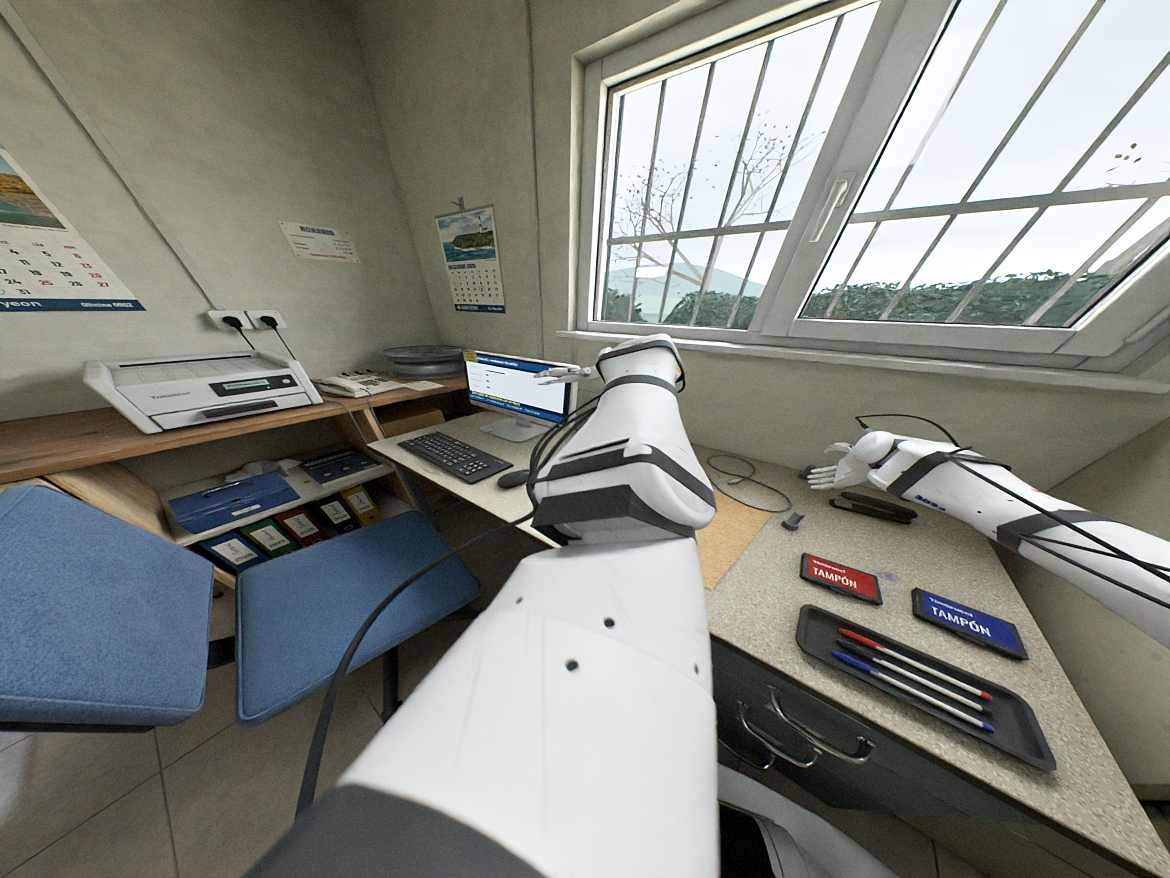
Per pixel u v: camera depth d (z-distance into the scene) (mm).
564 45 706
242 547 1004
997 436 655
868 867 424
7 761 696
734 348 816
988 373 588
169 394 744
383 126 1106
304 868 55
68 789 658
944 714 371
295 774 686
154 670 435
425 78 927
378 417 1261
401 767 70
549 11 688
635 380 307
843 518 714
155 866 572
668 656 98
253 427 842
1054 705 383
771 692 473
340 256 1185
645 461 167
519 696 80
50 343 828
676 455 200
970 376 605
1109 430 568
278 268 1080
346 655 145
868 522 703
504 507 728
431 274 1396
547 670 87
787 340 809
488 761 68
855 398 759
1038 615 530
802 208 664
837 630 464
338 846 57
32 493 479
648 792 68
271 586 743
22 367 814
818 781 566
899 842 614
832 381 766
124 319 896
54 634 372
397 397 1106
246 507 956
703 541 632
